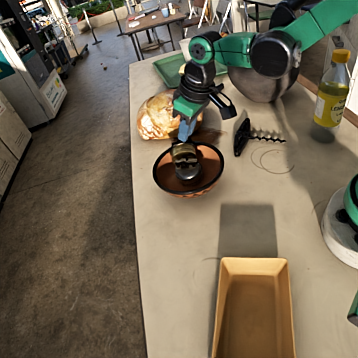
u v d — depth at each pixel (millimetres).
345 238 304
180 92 363
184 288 358
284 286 306
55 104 2578
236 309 315
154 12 2548
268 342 274
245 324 298
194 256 393
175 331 313
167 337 309
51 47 3446
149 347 303
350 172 432
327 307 286
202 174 473
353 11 182
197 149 510
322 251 343
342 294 292
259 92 596
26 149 2248
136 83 977
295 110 613
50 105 2448
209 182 419
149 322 329
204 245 404
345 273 310
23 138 2192
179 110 364
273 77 250
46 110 2420
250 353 270
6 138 1925
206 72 317
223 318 303
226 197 465
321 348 257
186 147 466
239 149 530
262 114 630
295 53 224
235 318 307
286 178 463
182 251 405
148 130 618
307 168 467
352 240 299
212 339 295
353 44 981
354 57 964
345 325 266
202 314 323
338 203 345
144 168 579
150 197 509
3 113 1948
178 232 434
